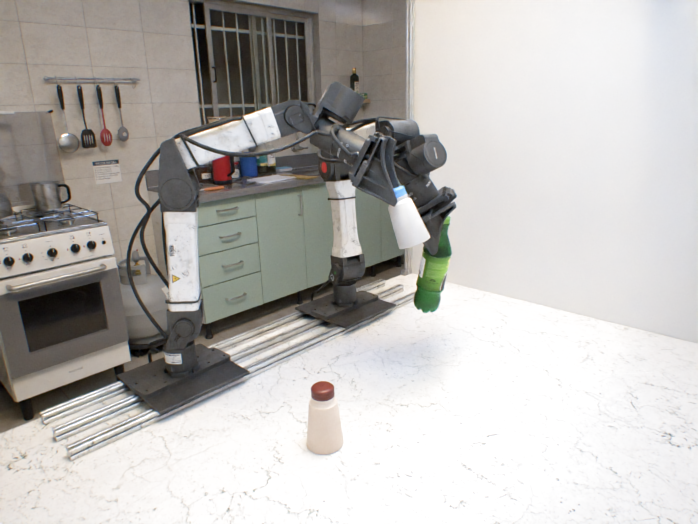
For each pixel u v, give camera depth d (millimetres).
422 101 1497
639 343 1134
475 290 1500
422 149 932
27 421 2222
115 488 735
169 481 747
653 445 791
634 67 1091
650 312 1181
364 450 804
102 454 811
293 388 994
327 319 1256
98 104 2750
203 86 4457
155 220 3059
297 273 3344
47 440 850
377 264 4379
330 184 1231
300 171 3712
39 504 706
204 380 982
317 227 3403
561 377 1003
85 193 2785
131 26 2800
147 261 2886
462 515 668
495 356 1097
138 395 941
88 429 878
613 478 724
